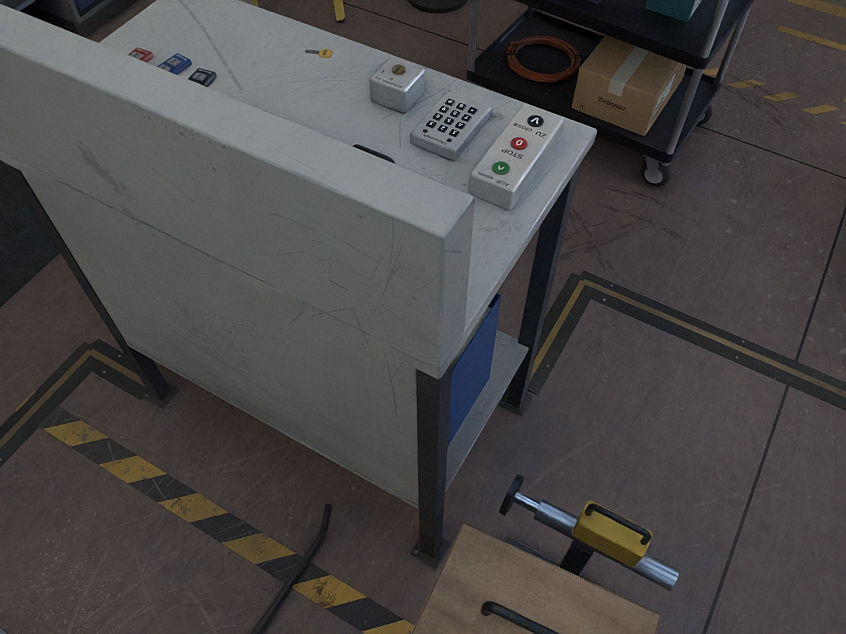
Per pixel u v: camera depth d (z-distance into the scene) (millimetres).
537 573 1018
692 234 2298
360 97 1257
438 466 1275
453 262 798
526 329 1651
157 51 1331
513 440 1896
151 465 1853
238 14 1397
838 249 2266
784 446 1887
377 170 790
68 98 925
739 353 2039
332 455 1534
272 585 1687
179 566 1710
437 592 1004
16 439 1887
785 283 2189
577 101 2374
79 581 1689
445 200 765
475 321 1012
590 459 1867
